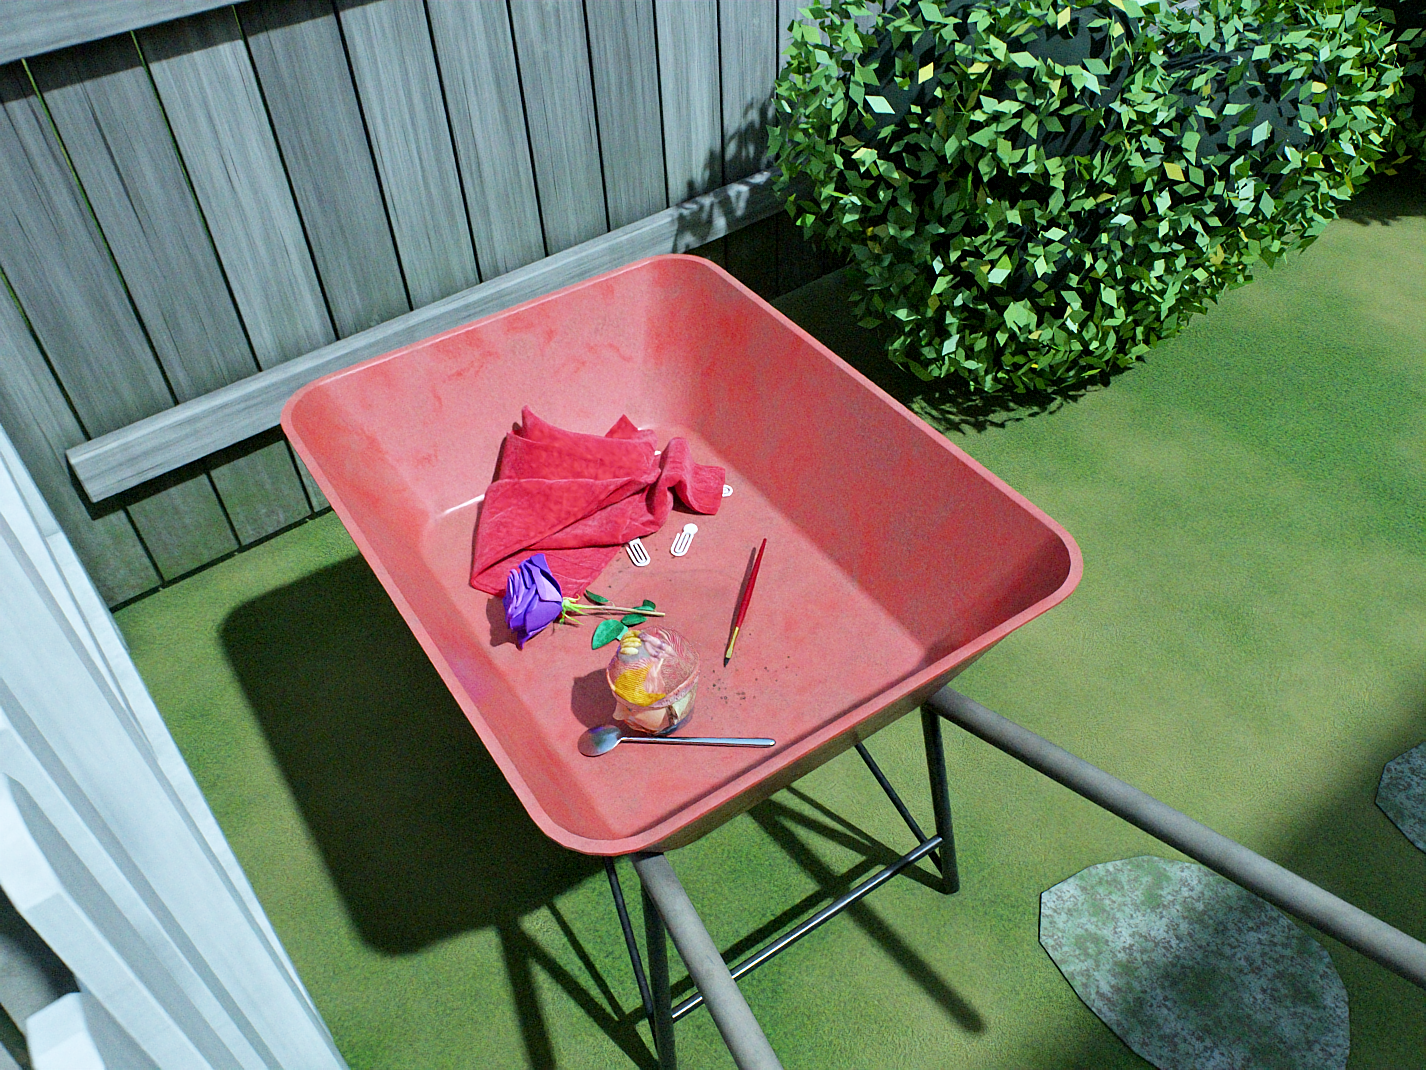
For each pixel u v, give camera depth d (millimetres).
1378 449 2250
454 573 1481
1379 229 2837
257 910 1310
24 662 689
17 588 662
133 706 1529
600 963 1554
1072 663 1895
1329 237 2819
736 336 1573
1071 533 2113
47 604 686
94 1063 384
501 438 1574
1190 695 1840
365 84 1802
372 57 1786
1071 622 1958
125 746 769
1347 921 1012
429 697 1891
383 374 1474
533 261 2179
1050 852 1649
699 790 1234
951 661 1084
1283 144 2003
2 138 1540
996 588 1269
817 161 1993
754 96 2294
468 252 2081
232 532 2232
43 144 1574
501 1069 1458
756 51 2237
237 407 1920
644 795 1232
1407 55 2641
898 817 1699
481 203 2043
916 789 1732
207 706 1894
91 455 1810
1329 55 1976
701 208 2314
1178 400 2382
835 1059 1452
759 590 1441
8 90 1515
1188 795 1708
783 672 1345
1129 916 1571
